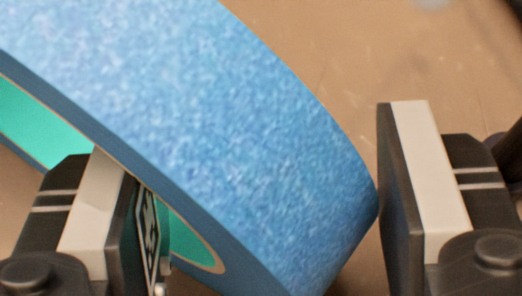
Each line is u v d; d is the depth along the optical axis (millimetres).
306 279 124
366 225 135
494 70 196
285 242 117
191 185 107
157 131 104
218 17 107
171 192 112
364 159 191
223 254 128
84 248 105
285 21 198
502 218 113
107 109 103
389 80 195
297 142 114
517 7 193
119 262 105
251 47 109
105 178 119
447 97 194
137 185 119
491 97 195
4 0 103
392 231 123
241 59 108
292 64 196
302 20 198
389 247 129
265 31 197
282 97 111
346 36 197
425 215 107
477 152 127
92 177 119
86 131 113
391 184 121
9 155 189
